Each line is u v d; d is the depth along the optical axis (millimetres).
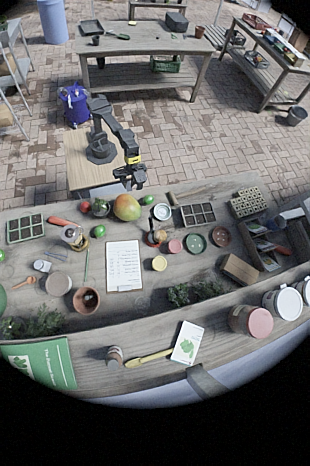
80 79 2858
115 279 877
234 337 539
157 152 2323
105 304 830
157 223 1029
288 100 2759
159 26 2284
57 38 3246
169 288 808
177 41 2115
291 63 2177
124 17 4145
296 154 2553
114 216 1025
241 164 2359
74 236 754
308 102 3255
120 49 1911
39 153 2168
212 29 3957
